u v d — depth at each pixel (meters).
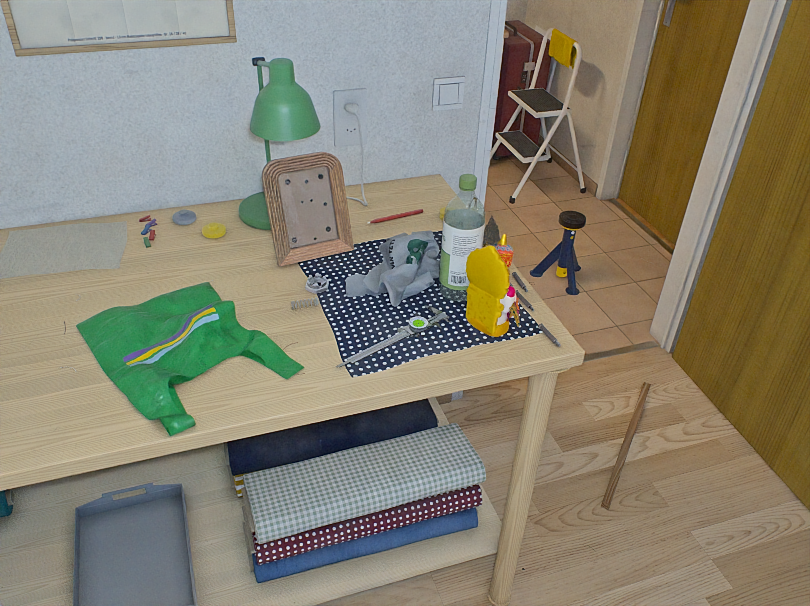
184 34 1.566
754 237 2.258
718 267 2.437
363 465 1.757
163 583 1.703
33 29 1.469
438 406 2.211
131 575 1.717
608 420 2.496
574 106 3.869
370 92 1.789
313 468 1.749
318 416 1.256
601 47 3.552
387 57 1.752
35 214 1.696
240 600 1.681
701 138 3.139
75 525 1.777
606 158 3.657
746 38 2.180
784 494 2.263
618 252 3.374
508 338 1.411
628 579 2.006
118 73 1.576
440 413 2.187
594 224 3.576
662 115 3.357
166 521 1.840
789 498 2.251
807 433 2.167
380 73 1.769
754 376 2.348
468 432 2.429
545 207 3.699
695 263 2.565
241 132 1.742
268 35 1.632
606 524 2.150
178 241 1.656
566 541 2.098
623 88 3.430
